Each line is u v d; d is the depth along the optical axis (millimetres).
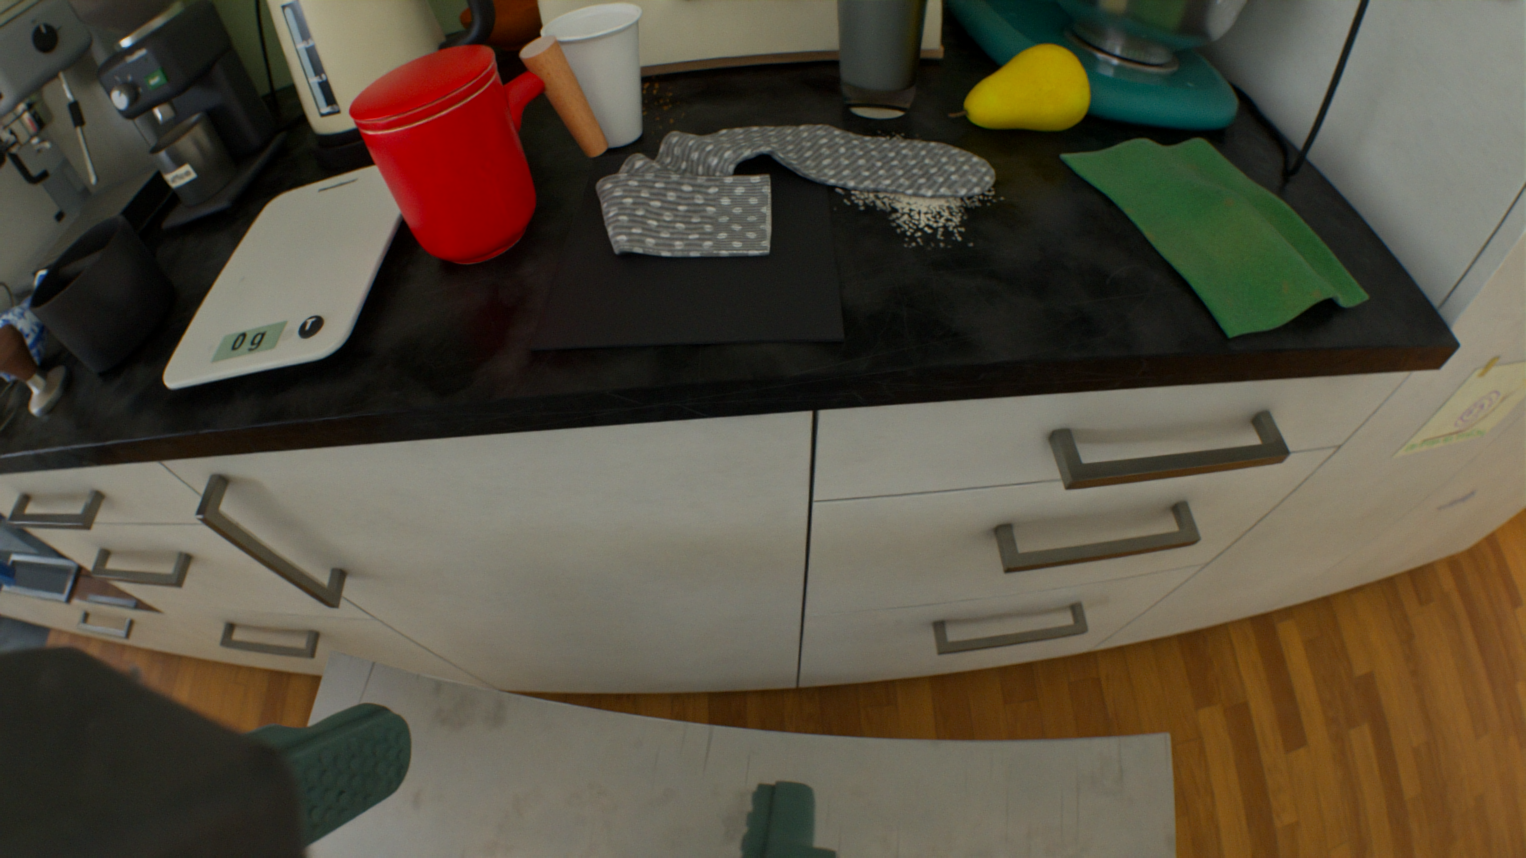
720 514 444
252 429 319
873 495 426
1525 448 427
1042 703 967
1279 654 916
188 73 400
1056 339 290
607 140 425
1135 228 336
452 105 280
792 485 412
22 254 523
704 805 323
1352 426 368
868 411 346
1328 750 780
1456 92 210
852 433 363
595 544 484
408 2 432
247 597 644
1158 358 279
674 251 344
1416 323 269
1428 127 245
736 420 351
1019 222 345
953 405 342
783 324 309
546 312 334
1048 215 347
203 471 394
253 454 375
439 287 363
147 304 378
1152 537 446
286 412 319
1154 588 656
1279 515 505
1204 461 336
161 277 398
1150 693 937
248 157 526
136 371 370
